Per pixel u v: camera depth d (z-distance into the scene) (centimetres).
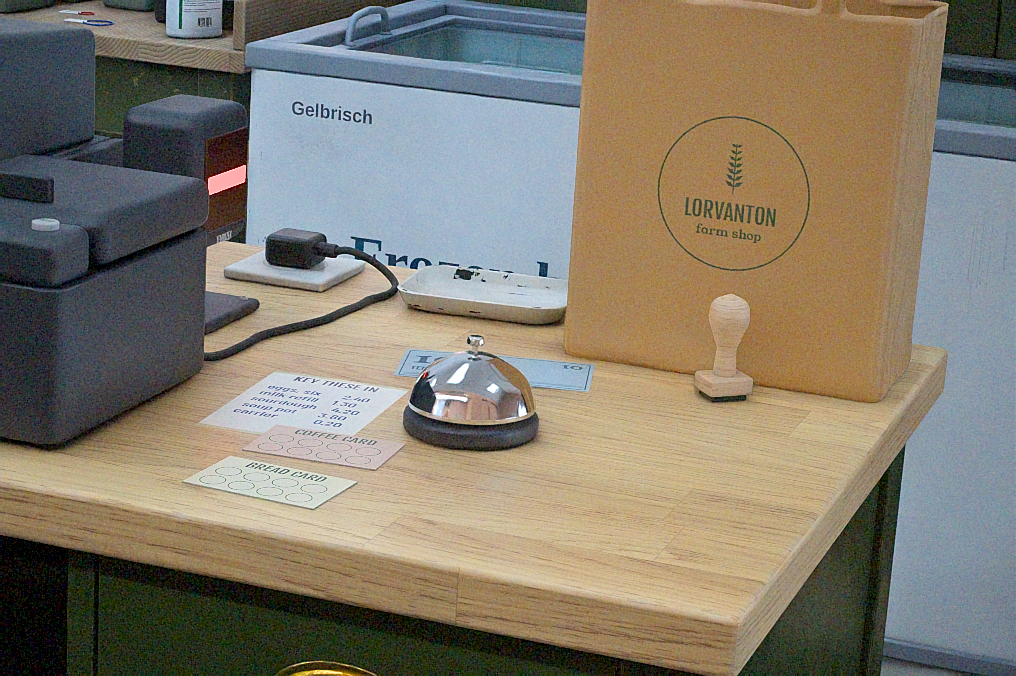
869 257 157.5
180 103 166.5
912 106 154.8
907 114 154.7
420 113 304.5
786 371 161.3
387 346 166.2
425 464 141.7
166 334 149.6
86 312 139.5
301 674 133.4
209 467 138.3
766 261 160.1
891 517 174.2
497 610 125.5
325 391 154.8
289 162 312.6
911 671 298.9
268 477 137.3
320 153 310.7
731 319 156.4
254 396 152.7
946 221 284.1
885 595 177.0
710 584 125.4
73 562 137.7
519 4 366.5
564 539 130.6
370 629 131.9
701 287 162.2
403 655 131.5
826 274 158.9
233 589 134.4
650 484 140.7
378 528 130.5
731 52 157.6
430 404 145.0
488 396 144.4
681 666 122.6
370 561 127.5
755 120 158.1
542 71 356.8
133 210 143.6
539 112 298.9
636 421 152.7
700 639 121.8
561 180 299.9
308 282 179.5
